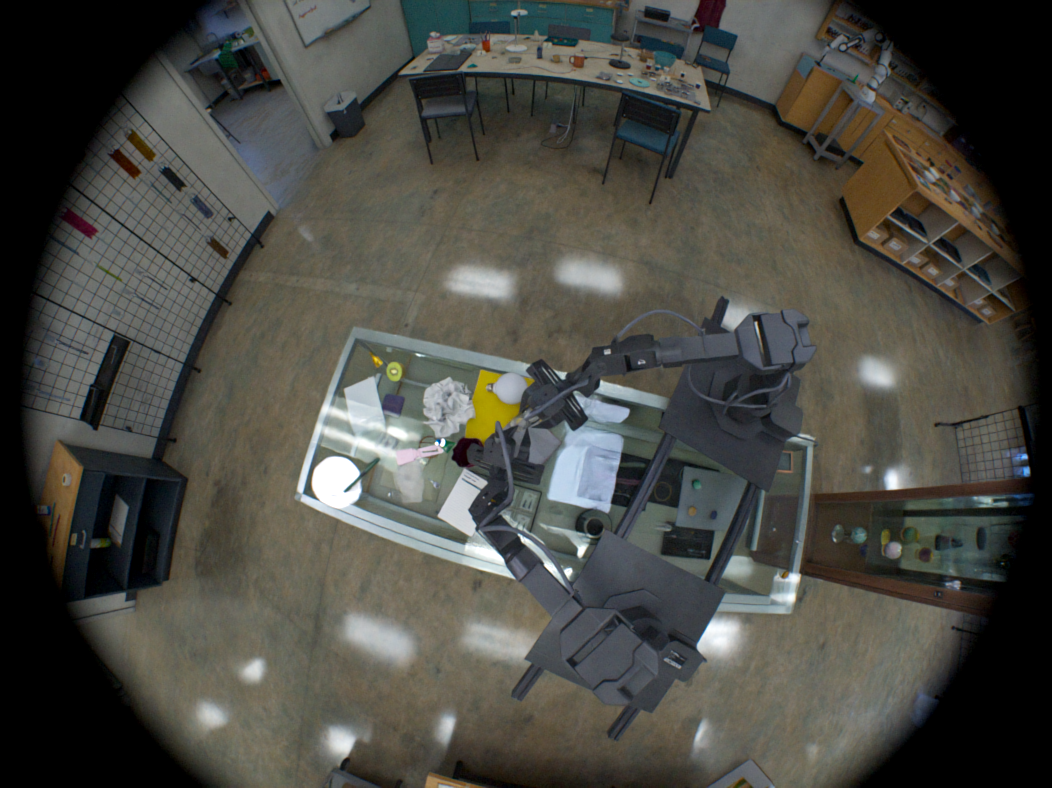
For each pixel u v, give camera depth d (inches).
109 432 50.18
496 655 57.64
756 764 44.02
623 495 39.51
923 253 76.88
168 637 52.86
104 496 47.99
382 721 51.85
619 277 81.48
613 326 77.54
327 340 77.42
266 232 90.27
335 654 56.33
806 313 79.53
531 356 75.50
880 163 69.65
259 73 117.54
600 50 74.85
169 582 57.83
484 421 33.41
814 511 45.51
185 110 45.50
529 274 81.69
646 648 12.93
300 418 71.76
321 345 77.07
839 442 68.82
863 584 30.04
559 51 73.88
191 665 51.27
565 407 24.17
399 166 96.08
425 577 62.33
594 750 50.22
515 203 89.04
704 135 103.01
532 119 103.09
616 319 78.07
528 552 18.61
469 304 79.40
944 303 83.89
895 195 65.37
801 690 50.99
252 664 53.63
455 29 105.36
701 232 86.67
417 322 78.25
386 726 51.49
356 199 91.99
